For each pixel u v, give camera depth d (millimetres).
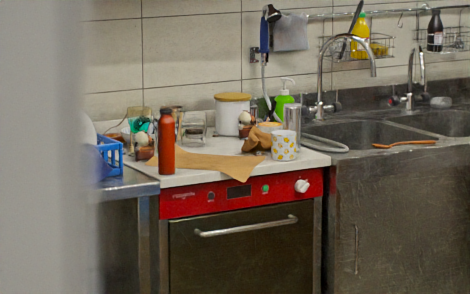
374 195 4170
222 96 4372
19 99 199
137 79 4396
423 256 4324
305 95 4714
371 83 4908
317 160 4021
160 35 4411
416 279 4326
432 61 5041
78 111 204
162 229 3819
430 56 5031
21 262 204
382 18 4879
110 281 4185
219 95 4393
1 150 199
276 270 4054
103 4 4282
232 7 4536
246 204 3949
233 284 3980
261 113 4630
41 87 200
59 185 205
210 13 4497
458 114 4924
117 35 4328
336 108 4704
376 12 4798
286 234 4048
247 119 4294
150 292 3794
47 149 203
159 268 3840
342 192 4101
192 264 3890
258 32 4610
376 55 4757
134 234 3760
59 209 206
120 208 4051
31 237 204
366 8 4833
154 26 4393
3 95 197
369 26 4855
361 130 4722
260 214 3984
